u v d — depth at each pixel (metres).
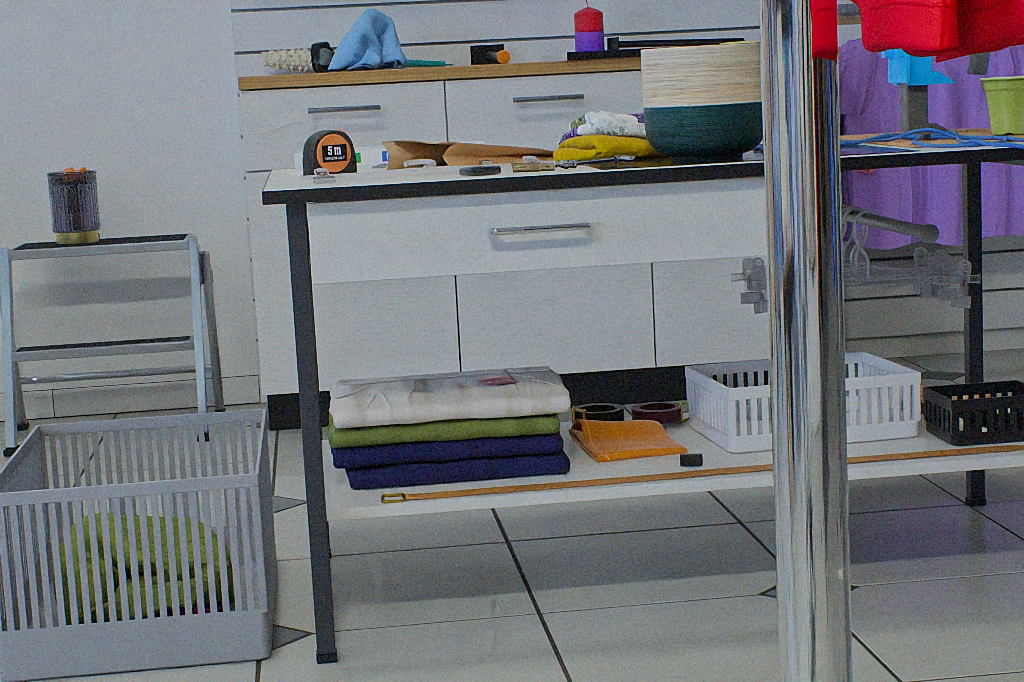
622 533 2.902
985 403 2.515
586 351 3.938
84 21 4.120
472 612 2.514
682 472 2.438
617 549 2.806
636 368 3.978
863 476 2.424
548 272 3.902
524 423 2.451
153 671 2.329
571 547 2.832
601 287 3.921
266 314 3.838
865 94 4.100
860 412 2.575
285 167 3.799
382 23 3.932
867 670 2.192
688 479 2.406
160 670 2.332
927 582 2.546
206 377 4.272
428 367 3.899
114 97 4.153
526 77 3.835
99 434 4.001
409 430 2.442
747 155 2.428
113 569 2.523
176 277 4.230
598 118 2.476
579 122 2.533
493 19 4.216
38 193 4.163
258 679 2.280
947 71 4.118
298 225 2.239
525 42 4.233
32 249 3.894
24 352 3.842
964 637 2.298
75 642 2.312
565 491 2.376
